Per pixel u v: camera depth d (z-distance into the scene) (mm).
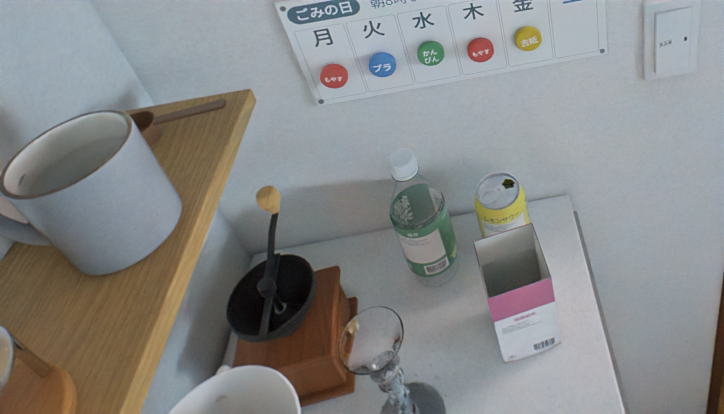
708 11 696
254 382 487
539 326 627
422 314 710
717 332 1105
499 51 679
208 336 689
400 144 746
